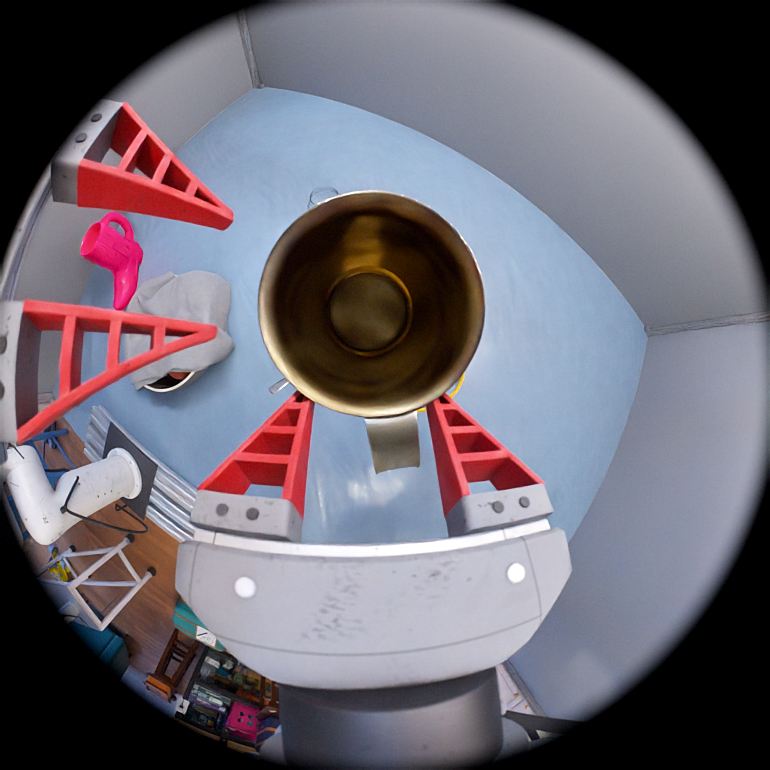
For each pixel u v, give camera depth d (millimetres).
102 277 429
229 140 470
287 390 508
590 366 608
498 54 216
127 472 386
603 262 589
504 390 568
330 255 137
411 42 254
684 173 175
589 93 192
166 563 1123
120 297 410
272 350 107
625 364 634
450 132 496
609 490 582
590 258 613
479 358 559
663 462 442
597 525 553
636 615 259
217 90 369
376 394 127
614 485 574
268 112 481
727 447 250
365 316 195
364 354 190
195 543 57
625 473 556
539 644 431
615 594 357
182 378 426
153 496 430
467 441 109
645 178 272
